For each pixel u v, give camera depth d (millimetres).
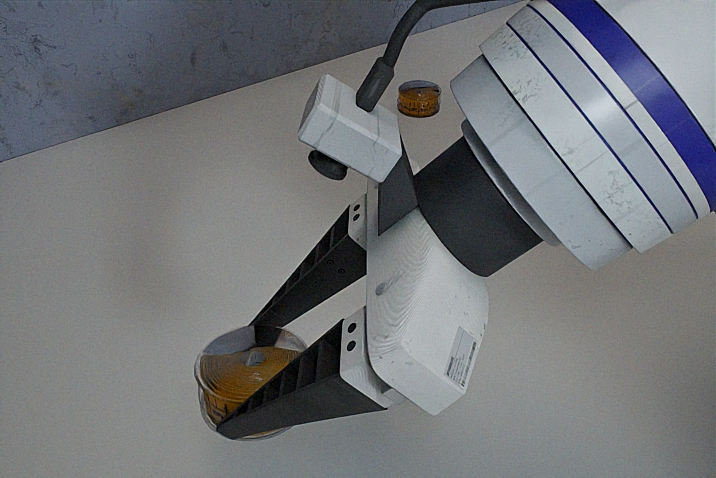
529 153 163
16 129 633
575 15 157
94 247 526
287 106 741
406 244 200
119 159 644
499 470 358
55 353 431
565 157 156
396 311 177
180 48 698
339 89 198
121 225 551
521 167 164
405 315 173
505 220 191
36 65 608
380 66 185
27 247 527
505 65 168
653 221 165
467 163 195
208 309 465
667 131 147
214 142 671
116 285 488
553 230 169
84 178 614
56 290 483
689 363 421
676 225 171
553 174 161
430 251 188
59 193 593
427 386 175
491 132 169
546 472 357
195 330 448
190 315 460
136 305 469
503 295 476
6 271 502
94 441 375
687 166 151
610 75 148
